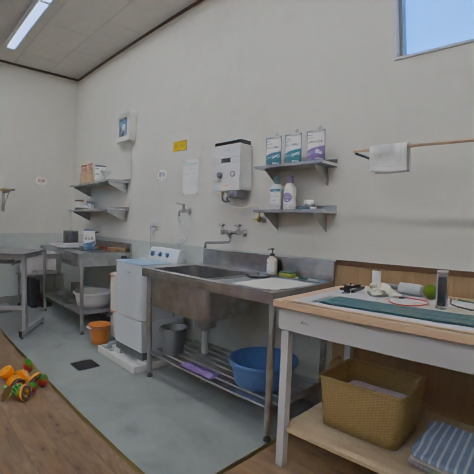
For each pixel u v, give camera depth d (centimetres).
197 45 319.0
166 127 349.7
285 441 165.9
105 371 270.4
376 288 186.9
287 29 249.7
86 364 281.3
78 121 503.7
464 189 173.4
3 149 443.8
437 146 182.4
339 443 152.2
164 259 316.7
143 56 383.2
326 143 229.2
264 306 263.9
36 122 471.5
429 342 120.2
